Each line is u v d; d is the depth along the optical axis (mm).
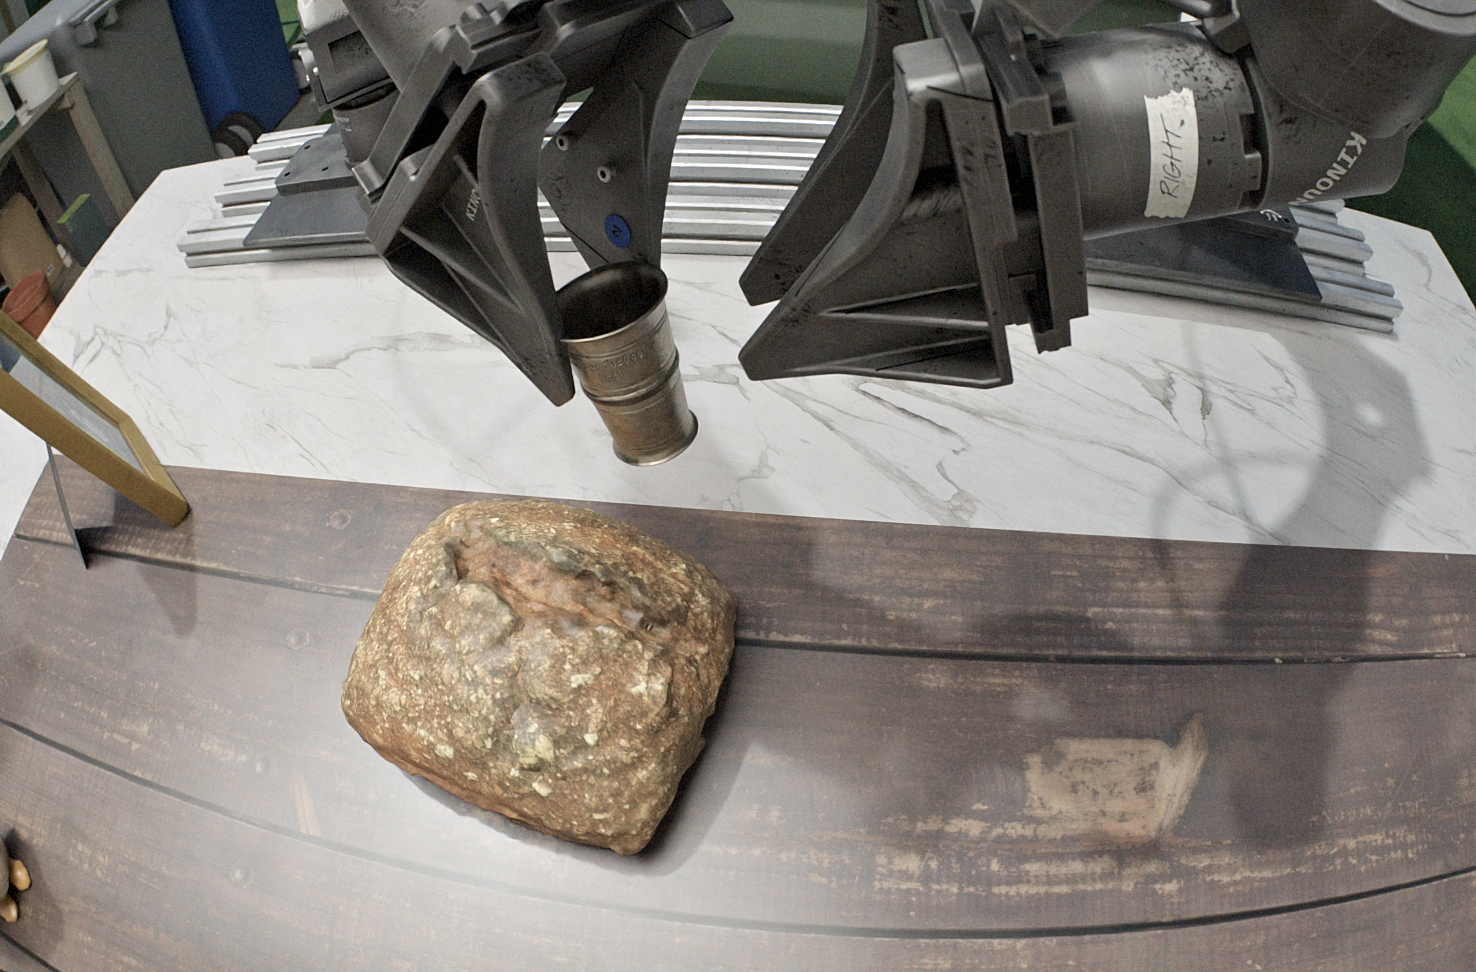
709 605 360
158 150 1803
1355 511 448
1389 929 299
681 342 526
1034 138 171
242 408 503
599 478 467
